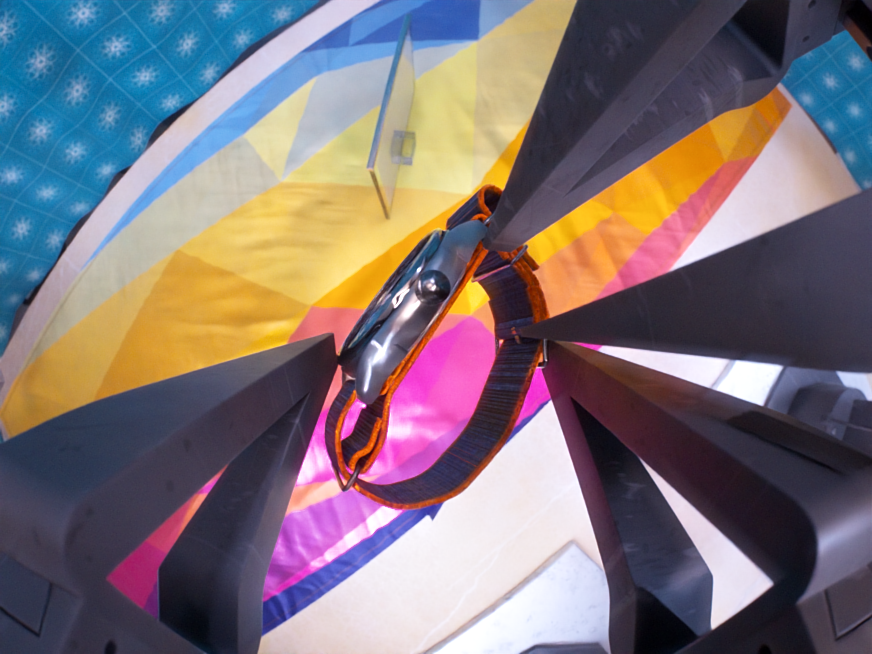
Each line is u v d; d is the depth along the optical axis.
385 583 0.392
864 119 0.352
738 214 0.428
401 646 0.385
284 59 0.441
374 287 0.416
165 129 0.502
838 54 0.315
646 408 0.054
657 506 0.062
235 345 0.411
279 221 0.422
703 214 0.426
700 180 0.430
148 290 0.415
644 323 0.051
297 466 0.076
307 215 0.422
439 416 0.406
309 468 0.401
